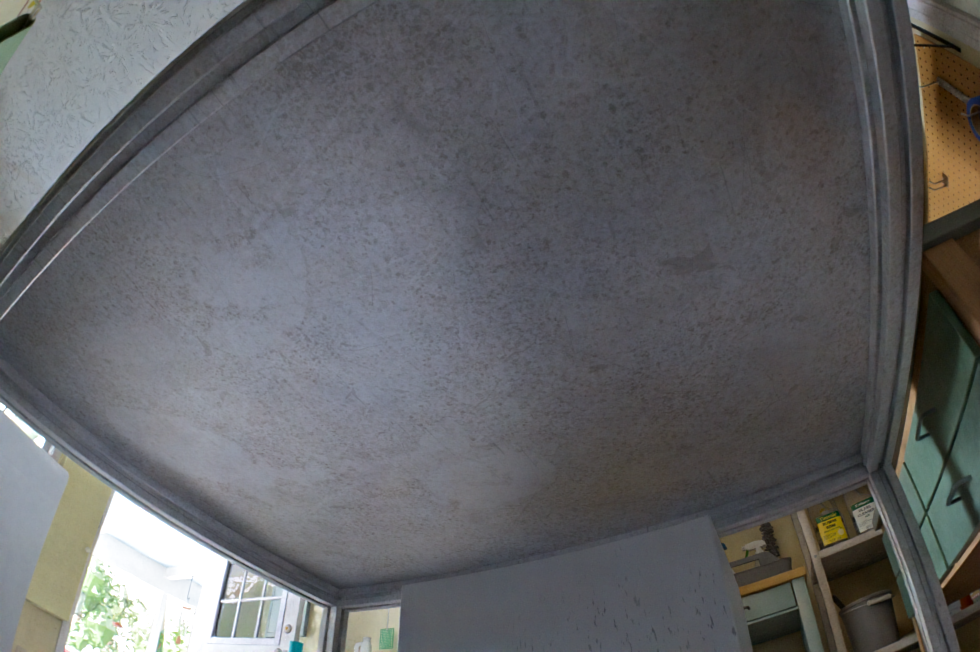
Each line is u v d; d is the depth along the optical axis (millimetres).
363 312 585
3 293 505
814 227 513
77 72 1868
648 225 515
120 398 692
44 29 1692
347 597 1153
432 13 381
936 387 709
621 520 926
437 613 455
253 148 451
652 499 877
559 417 713
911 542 677
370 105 431
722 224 513
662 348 629
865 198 487
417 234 519
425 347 622
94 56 1834
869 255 536
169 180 466
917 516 935
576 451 768
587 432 737
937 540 827
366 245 527
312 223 508
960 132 1003
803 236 521
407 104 432
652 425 732
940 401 703
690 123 443
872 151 431
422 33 391
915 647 1297
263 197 486
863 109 409
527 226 515
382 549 998
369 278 554
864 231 515
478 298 574
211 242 517
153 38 1829
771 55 395
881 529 1476
